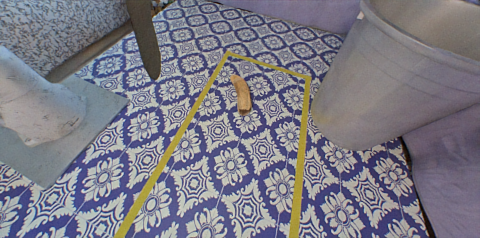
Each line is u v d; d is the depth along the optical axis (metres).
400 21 0.417
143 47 0.217
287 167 0.455
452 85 0.244
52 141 0.450
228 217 0.379
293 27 0.916
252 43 0.800
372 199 0.420
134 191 0.399
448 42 0.373
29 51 0.892
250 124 0.530
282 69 0.698
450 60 0.218
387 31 0.262
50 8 0.929
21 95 0.362
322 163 0.468
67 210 0.369
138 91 0.582
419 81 0.264
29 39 0.879
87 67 0.638
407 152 1.338
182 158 0.453
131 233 0.352
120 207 0.378
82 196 0.387
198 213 0.380
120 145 0.464
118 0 1.264
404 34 0.243
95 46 1.242
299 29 0.907
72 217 0.362
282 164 0.459
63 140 0.453
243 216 0.382
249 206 0.395
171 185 0.411
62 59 1.031
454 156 0.387
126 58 0.682
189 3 1.016
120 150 0.456
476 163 0.343
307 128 0.533
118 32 1.382
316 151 0.488
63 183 0.400
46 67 0.966
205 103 0.569
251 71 0.680
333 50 0.806
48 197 0.381
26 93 0.368
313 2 0.839
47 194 0.385
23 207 0.368
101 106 0.526
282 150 0.484
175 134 0.494
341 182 0.440
